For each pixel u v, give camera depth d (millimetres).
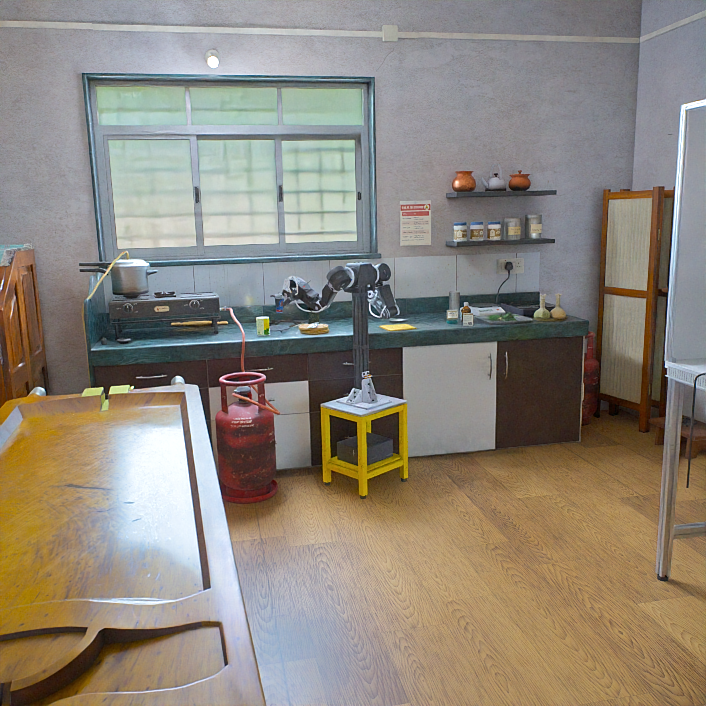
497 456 4309
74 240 4292
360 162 4731
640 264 4575
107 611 1265
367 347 3788
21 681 1086
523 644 2434
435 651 2407
